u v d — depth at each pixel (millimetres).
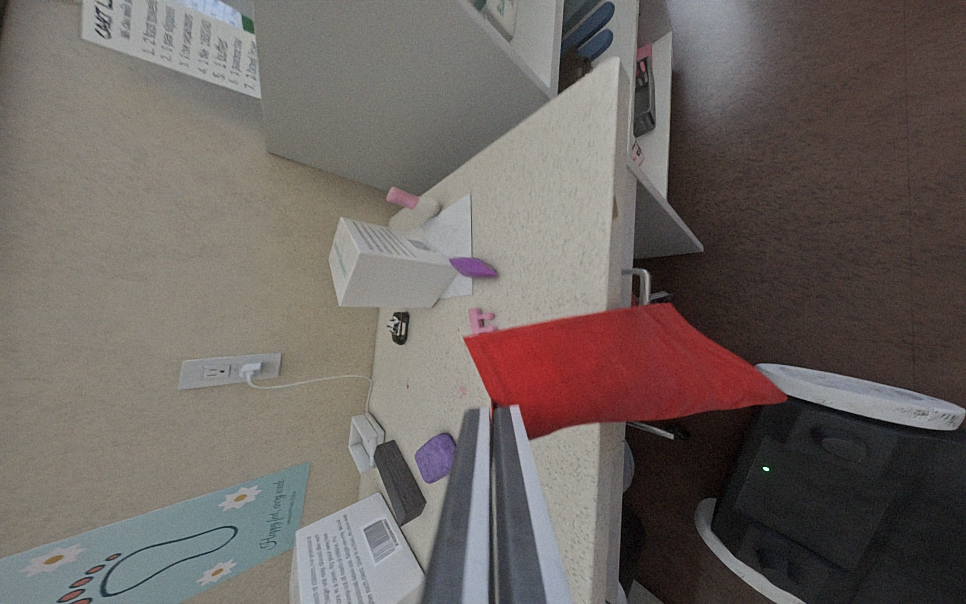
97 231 312
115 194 321
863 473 338
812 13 549
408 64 256
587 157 187
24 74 280
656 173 679
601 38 539
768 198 571
